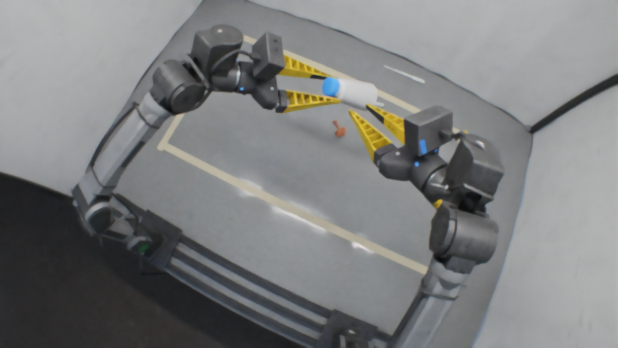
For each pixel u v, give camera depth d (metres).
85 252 1.692
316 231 0.937
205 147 1.008
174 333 1.579
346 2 0.985
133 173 0.985
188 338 1.574
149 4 0.913
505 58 0.833
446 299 0.357
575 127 0.770
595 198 0.601
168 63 0.466
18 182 0.686
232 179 0.979
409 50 1.058
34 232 1.717
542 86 0.834
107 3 0.746
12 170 0.675
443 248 0.335
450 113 0.400
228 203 0.959
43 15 0.585
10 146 0.642
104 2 0.734
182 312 1.615
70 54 0.709
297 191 0.969
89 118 0.909
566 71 0.731
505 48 0.800
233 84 0.531
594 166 0.644
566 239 0.644
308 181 0.977
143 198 0.962
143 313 1.605
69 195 0.944
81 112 0.860
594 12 0.578
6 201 1.776
